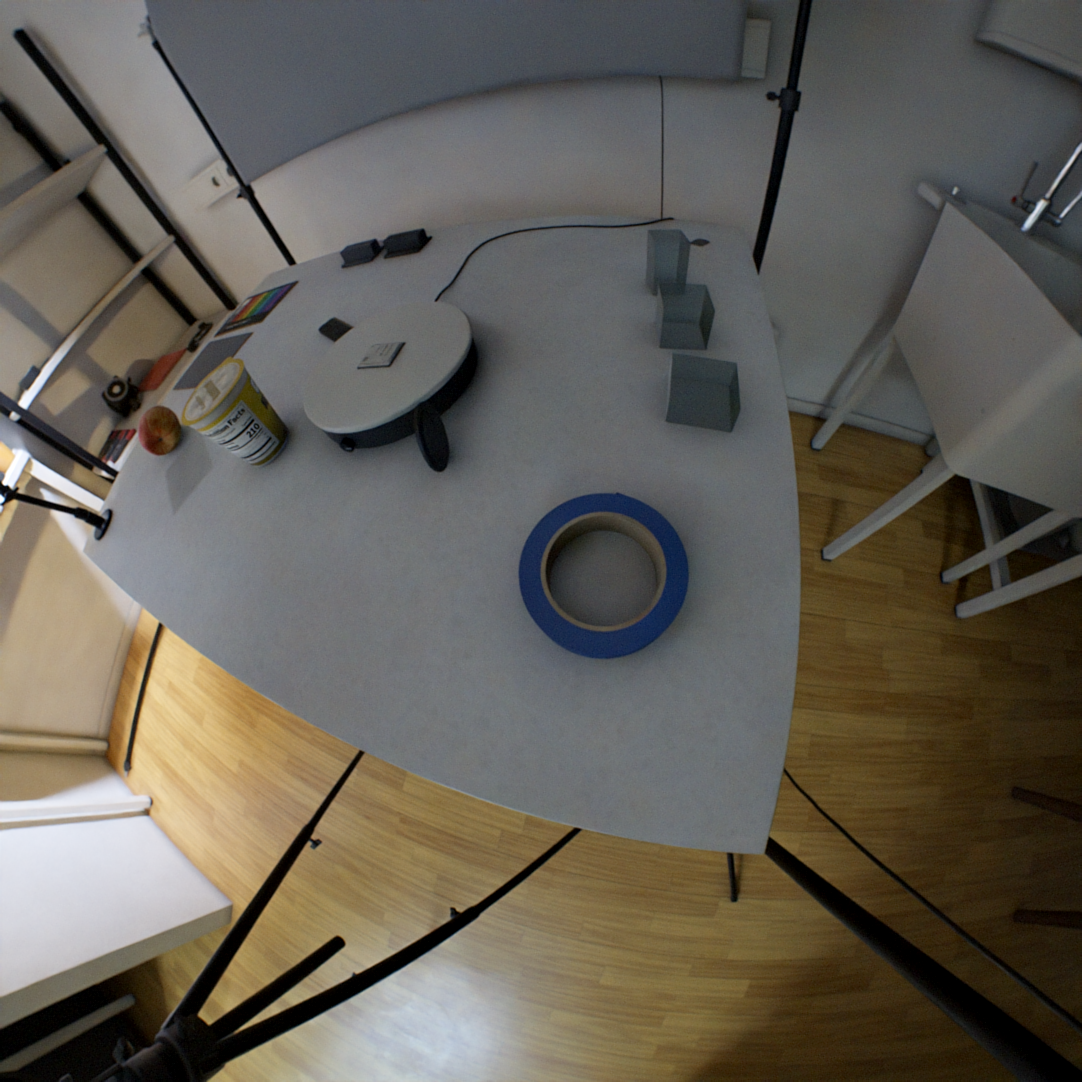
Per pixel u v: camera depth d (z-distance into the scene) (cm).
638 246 44.3
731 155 52.2
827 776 71.1
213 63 24.2
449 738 23.4
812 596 90.7
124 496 44.3
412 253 54.2
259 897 30.8
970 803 54.1
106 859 53.6
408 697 25.0
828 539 96.0
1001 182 26.1
